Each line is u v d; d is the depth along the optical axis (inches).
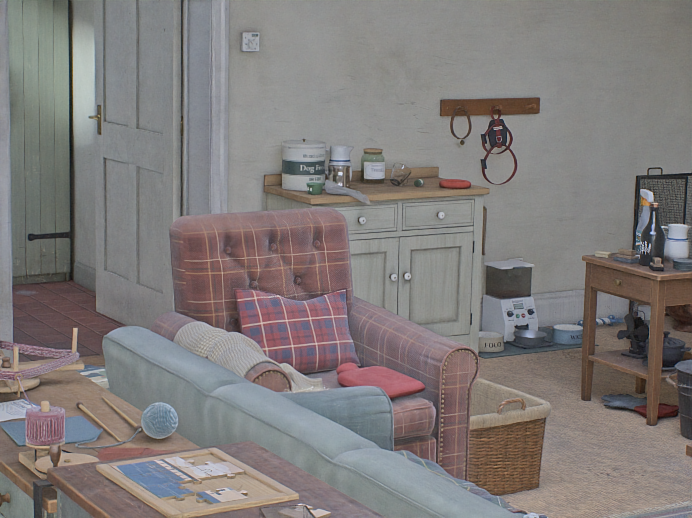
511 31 320.93
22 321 330.34
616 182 339.54
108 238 332.85
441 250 300.16
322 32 300.83
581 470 239.01
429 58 312.83
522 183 328.03
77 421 148.34
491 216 325.65
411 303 298.83
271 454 129.08
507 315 318.75
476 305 305.56
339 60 303.47
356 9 303.49
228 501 116.40
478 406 241.64
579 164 334.16
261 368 197.39
